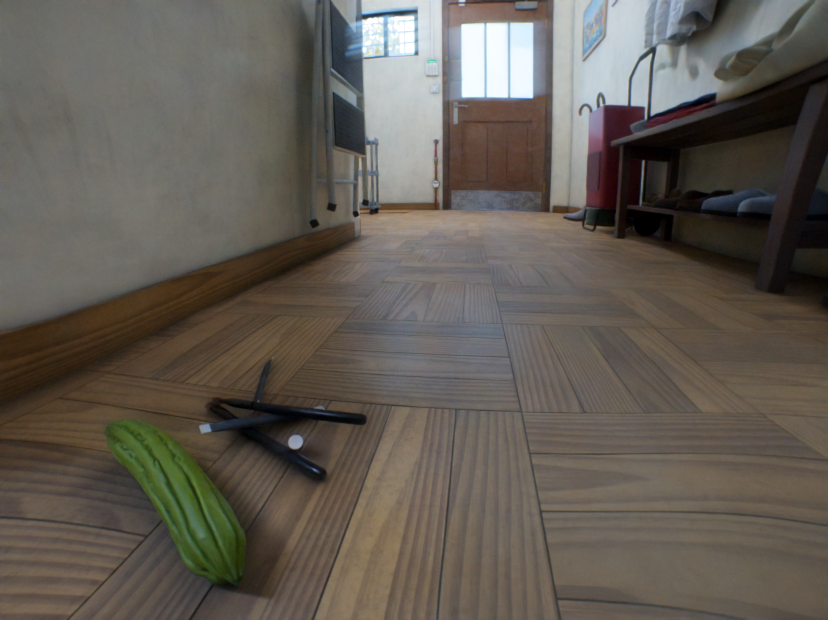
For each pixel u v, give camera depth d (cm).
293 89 95.9
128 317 47.6
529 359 44.3
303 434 30.5
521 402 35.2
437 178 373.4
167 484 19.6
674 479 23.7
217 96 65.0
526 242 144.5
